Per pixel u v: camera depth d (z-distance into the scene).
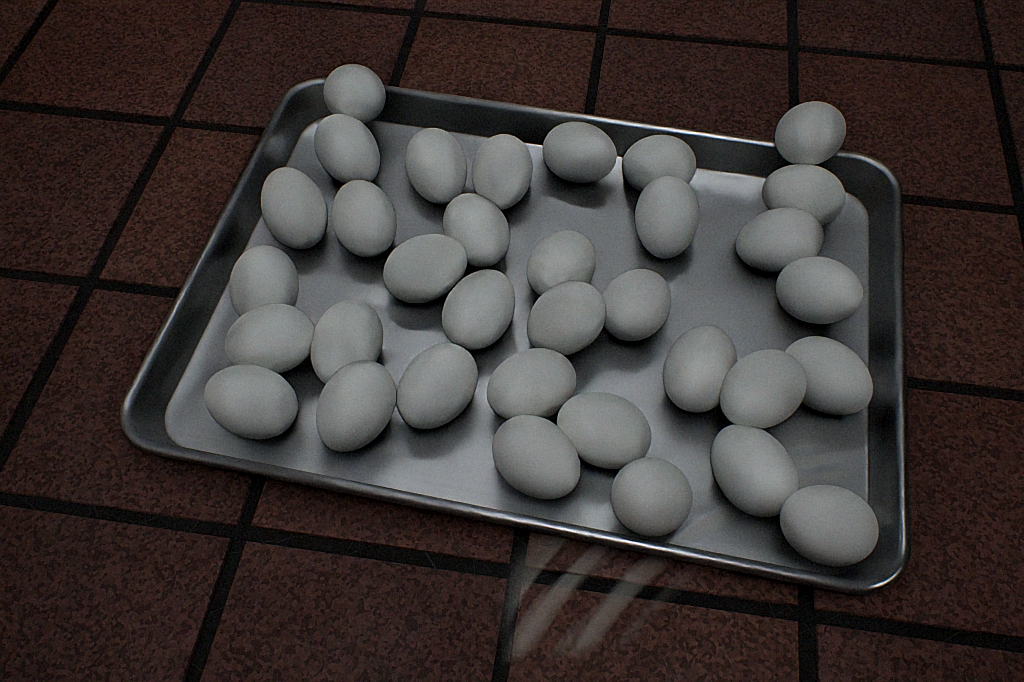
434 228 0.651
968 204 0.666
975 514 0.528
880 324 0.589
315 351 0.555
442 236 0.595
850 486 0.538
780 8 0.789
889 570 0.483
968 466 0.546
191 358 0.590
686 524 0.525
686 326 0.602
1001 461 0.547
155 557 0.517
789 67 0.751
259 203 0.657
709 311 0.609
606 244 0.642
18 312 0.614
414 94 0.693
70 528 0.527
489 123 0.694
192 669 0.486
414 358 0.550
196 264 0.601
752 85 0.734
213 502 0.536
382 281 0.625
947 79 0.737
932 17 0.781
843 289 0.564
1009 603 0.499
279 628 0.495
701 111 0.718
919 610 0.498
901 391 0.544
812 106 0.621
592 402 0.520
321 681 0.479
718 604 0.503
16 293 0.623
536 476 0.504
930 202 0.667
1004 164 0.685
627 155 0.652
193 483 0.543
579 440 0.518
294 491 0.540
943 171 0.680
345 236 0.612
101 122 0.716
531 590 0.505
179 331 0.582
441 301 0.615
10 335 0.603
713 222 0.652
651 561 0.514
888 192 0.640
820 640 0.489
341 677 0.480
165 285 0.626
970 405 0.569
